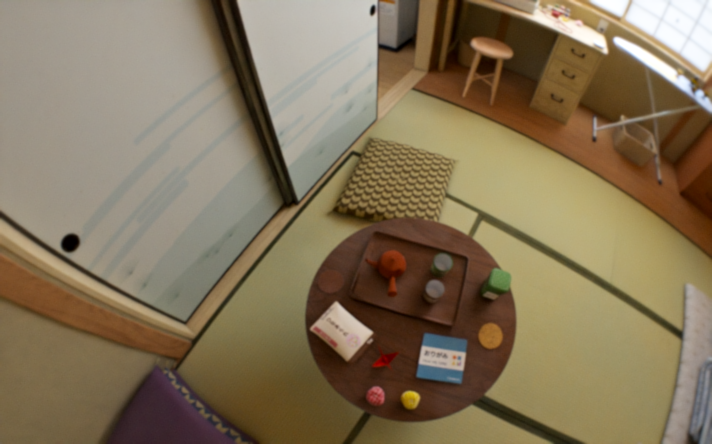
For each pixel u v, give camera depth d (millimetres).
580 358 1148
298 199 1607
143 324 950
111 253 795
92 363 760
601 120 2010
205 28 704
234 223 1330
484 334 936
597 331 1201
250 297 1385
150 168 807
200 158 977
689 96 1063
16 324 460
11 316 442
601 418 984
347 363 919
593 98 1992
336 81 1338
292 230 1557
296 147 1353
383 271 1009
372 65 1531
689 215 1507
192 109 839
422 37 2007
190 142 902
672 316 1168
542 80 1793
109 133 625
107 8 427
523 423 1038
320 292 1041
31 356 517
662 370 1030
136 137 710
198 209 1088
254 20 769
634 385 1029
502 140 1847
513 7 1563
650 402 961
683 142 1587
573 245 1446
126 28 504
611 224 1501
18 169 420
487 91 2134
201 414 961
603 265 1374
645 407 956
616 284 1311
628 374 1064
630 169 1730
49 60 376
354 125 1728
